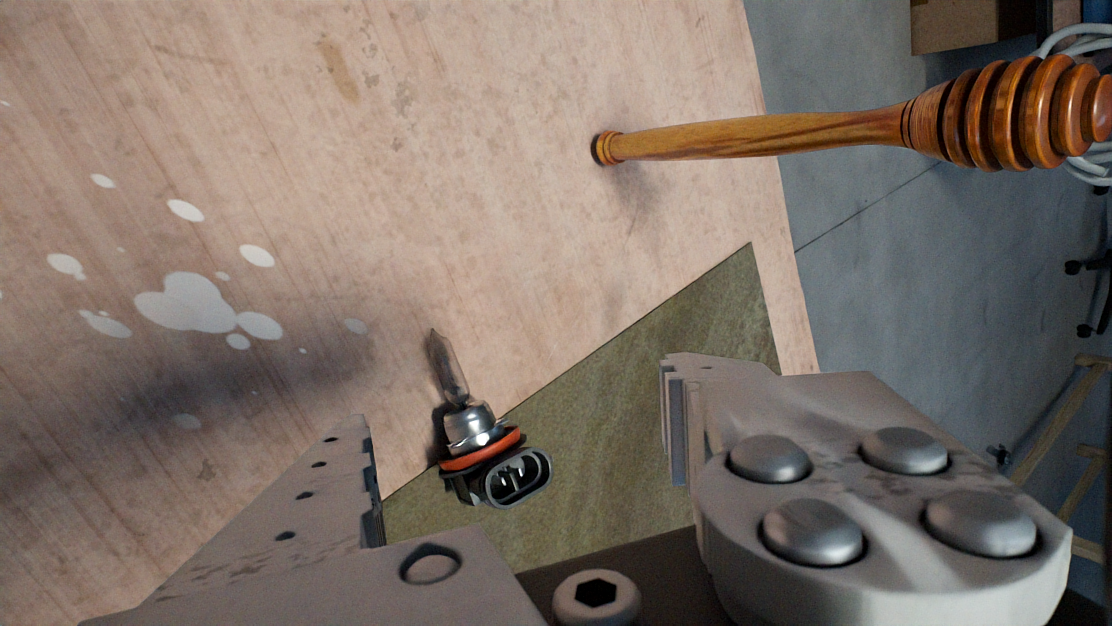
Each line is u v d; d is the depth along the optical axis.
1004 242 2.422
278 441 0.205
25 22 0.157
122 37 0.168
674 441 0.109
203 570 0.061
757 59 1.510
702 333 0.309
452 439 0.223
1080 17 1.643
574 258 0.261
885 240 1.943
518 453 0.210
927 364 2.208
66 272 0.168
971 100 0.144
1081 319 3.022
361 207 0.209
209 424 0.193
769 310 0.338
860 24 1.719
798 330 0.356
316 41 0.194
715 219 0.305
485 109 0.229
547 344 0.259
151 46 0.171
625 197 0.272
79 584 0.179
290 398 0.205
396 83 0.210
